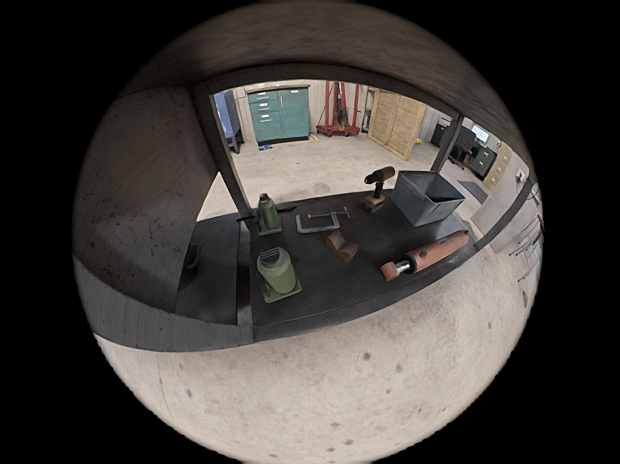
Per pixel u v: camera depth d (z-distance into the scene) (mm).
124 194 113
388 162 1640
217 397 334
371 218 714
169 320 127
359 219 710
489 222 762
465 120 1759
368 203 723
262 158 1707
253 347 514
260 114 1613
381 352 482
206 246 620
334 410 332
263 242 631
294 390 400
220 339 227
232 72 254
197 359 439
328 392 391
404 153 1667
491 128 219
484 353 280
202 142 374
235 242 633
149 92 96
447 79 116
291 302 470
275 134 1908
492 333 335
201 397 311
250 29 62
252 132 2263
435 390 285
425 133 2760
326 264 560
